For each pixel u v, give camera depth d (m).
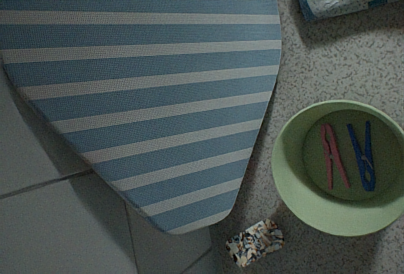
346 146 0.389
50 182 0.296
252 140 0.374
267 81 0.388
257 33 0.382
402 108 0.361
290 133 0.363
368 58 0.371
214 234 0.495
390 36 0.358
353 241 0.403
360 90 0.379
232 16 0.365
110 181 0.294
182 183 0.328
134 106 0.305
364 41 0.370
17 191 0.271
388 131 0.367
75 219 0.310
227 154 0.356
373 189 0.371
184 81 0.332
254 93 0.378
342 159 0.393
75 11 0.281
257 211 0.459
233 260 0.470
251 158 0.454
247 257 0.459
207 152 0.344
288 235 0.442
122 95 0.300
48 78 0.269
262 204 0.454
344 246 0.409
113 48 0.297
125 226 0.360
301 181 0.396
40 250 0.279
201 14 0.345
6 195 0.264
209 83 0.347
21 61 0.259
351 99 0.384
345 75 0.384
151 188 0.311
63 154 0.308
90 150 0.284
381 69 0.366
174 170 0.324
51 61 0.270
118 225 0.352
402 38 0.353
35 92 0.264
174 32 0.328
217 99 0.352
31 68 0.263
